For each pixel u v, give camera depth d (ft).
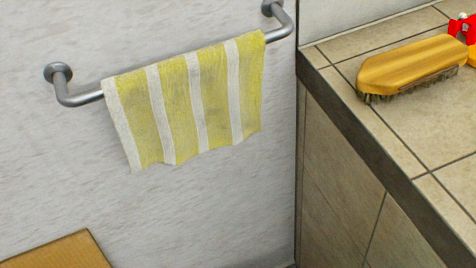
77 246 2.379
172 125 1.690
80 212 2.255
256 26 1.835
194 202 2.604
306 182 2.626
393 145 1.573
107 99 1.499
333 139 1.980
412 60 1.670
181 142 1.785
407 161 1.520
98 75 1.702
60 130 1.822
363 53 1.932
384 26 2.039
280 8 1.727
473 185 1.433
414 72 1.625
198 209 2.676
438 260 1.482
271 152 2.545
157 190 2.378
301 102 2.205
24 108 1.678
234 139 1.901
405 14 2.085
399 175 1.525
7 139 1.750
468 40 1.847
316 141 2.202
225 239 3.097
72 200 2.164
